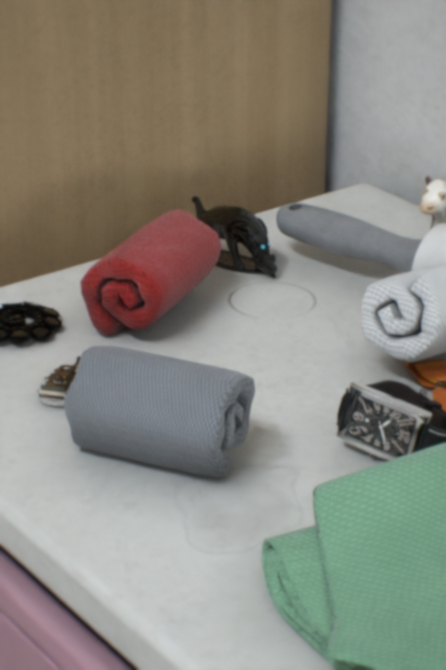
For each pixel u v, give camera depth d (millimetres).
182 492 847
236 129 1203
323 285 1068
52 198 1126
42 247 1136
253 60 1188
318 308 1038
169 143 1170
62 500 839
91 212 1151
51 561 803
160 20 1126
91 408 850
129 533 813
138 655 755
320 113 1247
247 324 1018
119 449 860
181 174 1187
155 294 968
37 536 814
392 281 931
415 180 1211
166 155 1172
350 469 867
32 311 1017
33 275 1140
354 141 1256
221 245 1124
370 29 1207
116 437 854
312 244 1080
